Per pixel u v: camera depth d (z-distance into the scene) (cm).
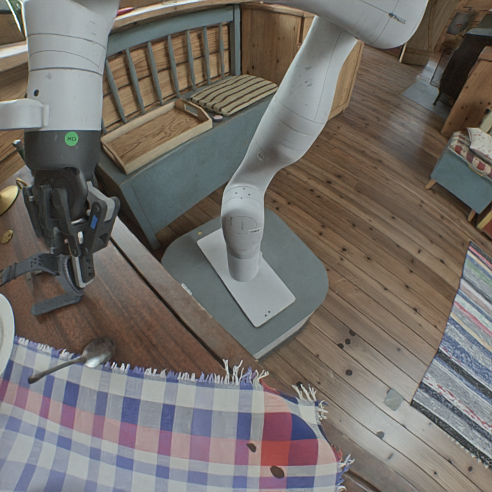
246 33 109.9
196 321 29.4
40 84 14.0
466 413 72.3
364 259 114.8
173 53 92.3
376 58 304.5
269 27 99.3
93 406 20.7
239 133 112.5
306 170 148.1
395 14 17.5
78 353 23.6
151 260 33.9
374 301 103.3
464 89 142.7
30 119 11.9
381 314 100.0
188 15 82.6
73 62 14.5
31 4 11.9
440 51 449.4
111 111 94.2
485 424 69.3
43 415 19.3
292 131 33.8
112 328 25.4
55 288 27.7
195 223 126.2
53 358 23.0
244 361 26.9
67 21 12.7
